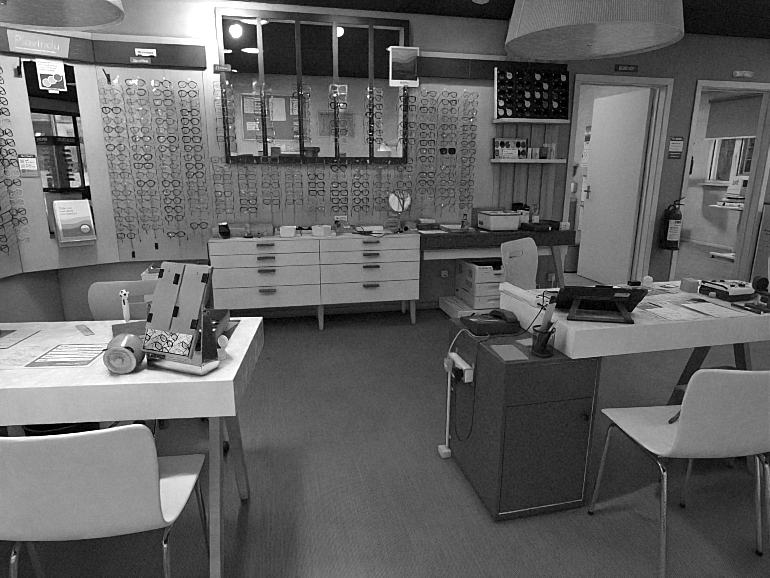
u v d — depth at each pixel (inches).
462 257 166.07
